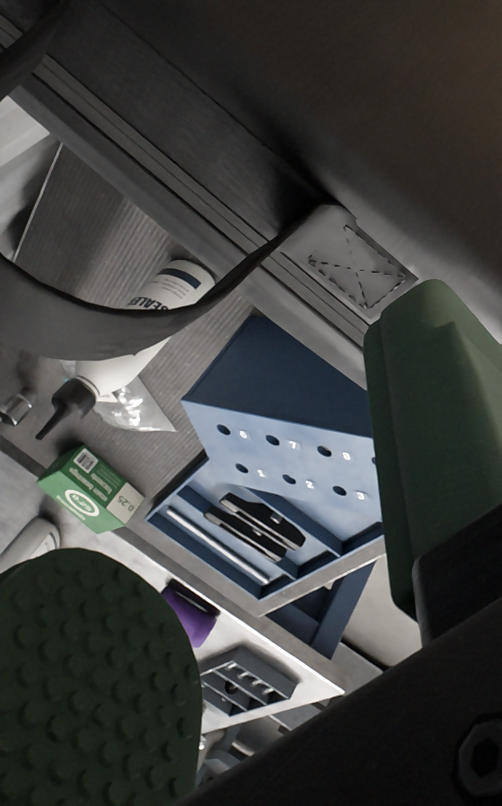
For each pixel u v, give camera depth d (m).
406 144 0.172
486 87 0.202
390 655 3.211
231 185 0.172
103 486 0.997
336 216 0.164
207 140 0.167
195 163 0.171
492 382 0.083
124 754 0.097
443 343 0.085
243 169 0.168
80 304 0.117
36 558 0.105
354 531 0.895
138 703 0.103
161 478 0.985
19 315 0.119
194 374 0.827
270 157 0.163
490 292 0.168
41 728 0.090
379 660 3.275
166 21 0.154
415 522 0.066
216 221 0.180
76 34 0.162
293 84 0.162
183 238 0.200
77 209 0.737
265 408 0.632
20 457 1.121
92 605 0.107
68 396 0.588
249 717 1.419
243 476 0.688
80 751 0.092
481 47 0.212
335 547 0.906
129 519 1.003
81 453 0.995
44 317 0.119
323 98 0.165
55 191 0.734
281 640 1.191
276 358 0.683
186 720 0.108
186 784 0.101
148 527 1.083
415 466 0.071
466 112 0.190
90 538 1.177
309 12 0.176
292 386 0.651
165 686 0.109
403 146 0.171
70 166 0.707
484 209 0.176
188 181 0.174
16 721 0.088
